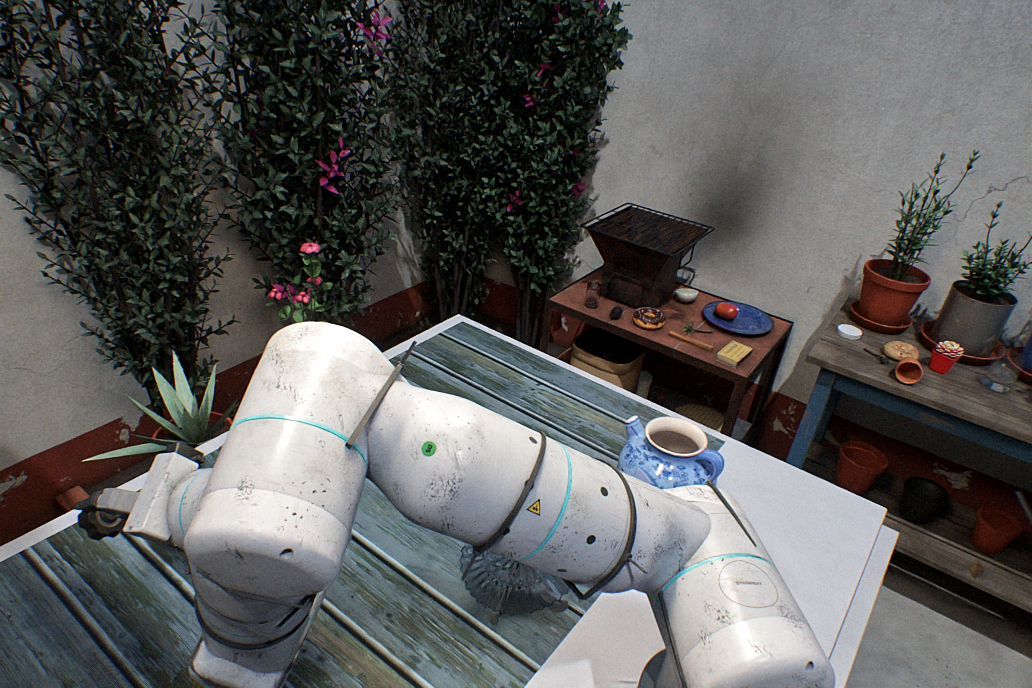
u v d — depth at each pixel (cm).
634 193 248.7
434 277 289.9
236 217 210.8
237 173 205.5
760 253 229.2
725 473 134.7
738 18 205.9
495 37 223.4
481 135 246.2
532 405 149.2
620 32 203.7
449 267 283.0
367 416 47.3
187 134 147.0
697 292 230.7
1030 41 168.7
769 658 50.4
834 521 125.3
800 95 203.8
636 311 216.9
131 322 167.3
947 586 213.8
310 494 42.2
